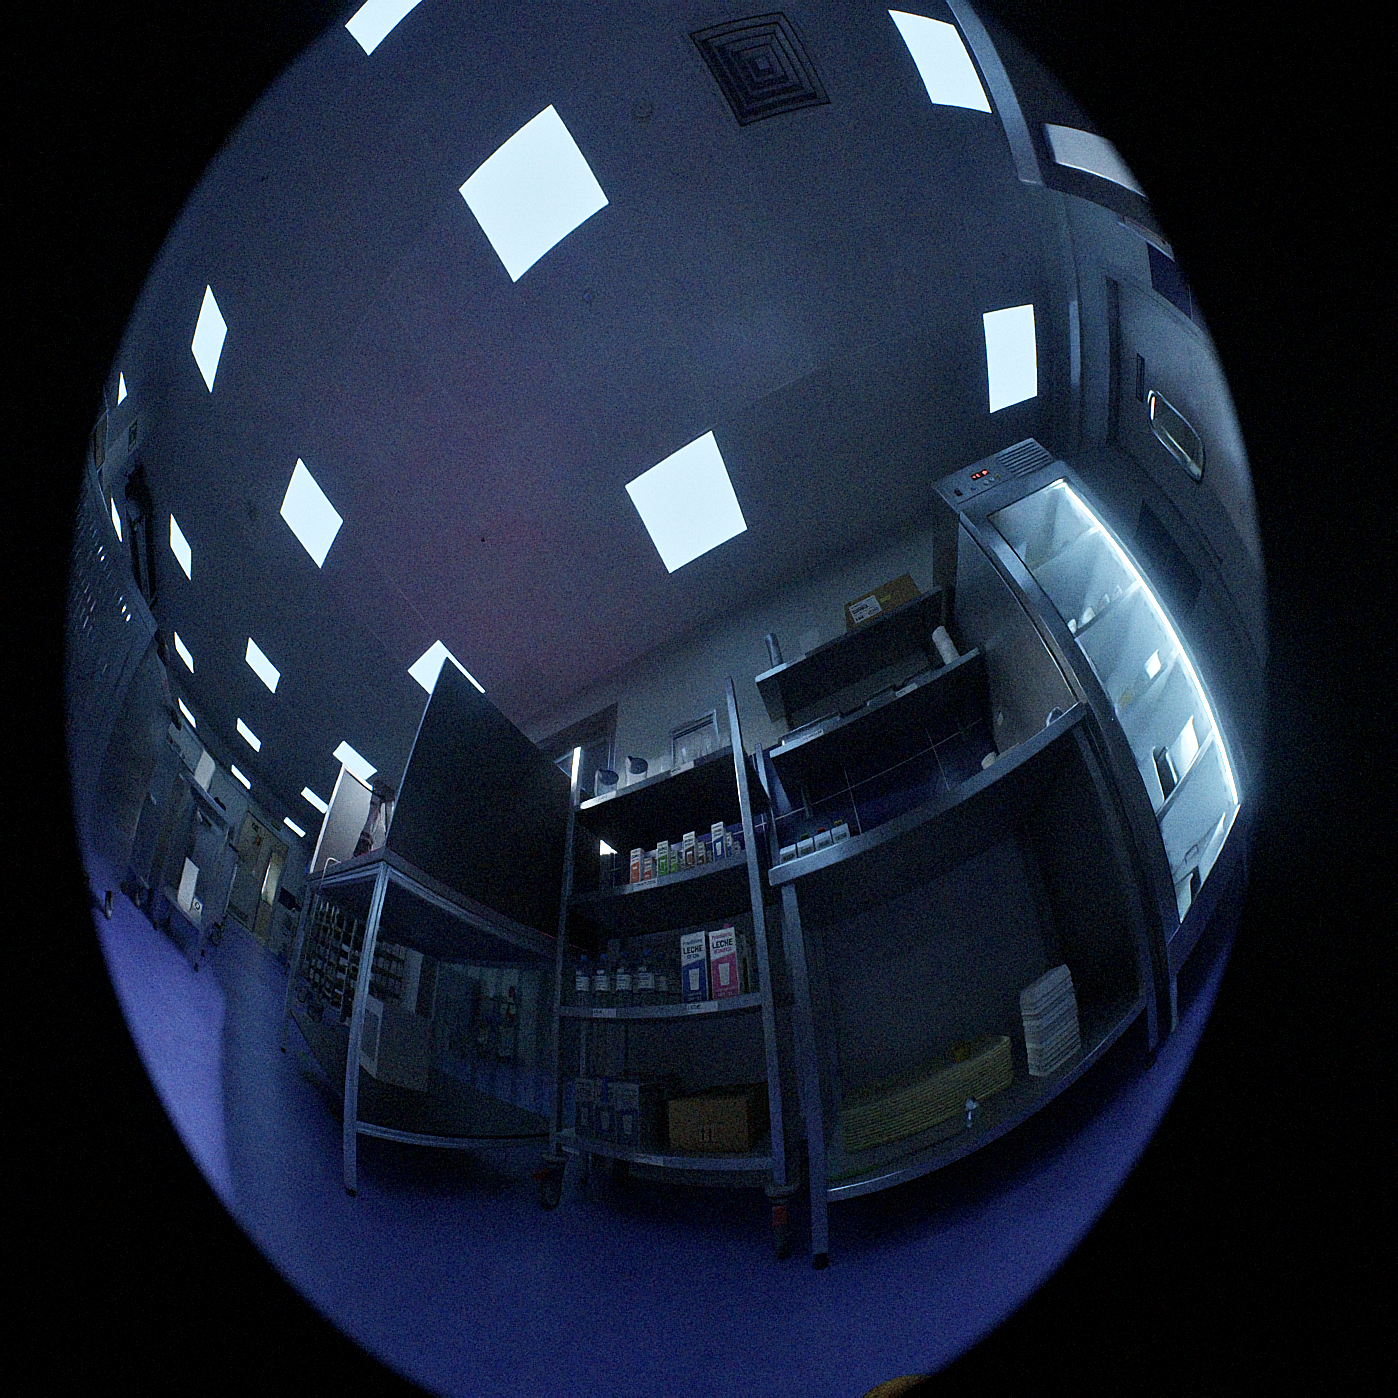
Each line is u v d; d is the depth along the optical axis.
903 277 1.280
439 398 1.649
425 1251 0.247
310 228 0.738
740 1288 0.316
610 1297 0.298
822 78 0.661
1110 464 1.030
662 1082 1.042
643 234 1.280
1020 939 0.837
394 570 2.281
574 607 2.596
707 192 1.151
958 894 1.090
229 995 0.699
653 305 1.499
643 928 1.589
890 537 2.163
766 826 1.716
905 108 0.632
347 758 3.774
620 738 2.530
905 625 1.595
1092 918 0.510
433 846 1.017
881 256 1.238
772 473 2.053
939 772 1.371
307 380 1.320
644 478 2.060
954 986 0.927
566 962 1.251
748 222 1.235
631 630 2.741
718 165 1.061
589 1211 0.702
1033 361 1.311
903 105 0.623
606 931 1.829
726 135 0.958
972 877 1.084
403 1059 0.937
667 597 2.578
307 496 1.782
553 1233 0.529
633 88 0.793
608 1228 0.607
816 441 1.922
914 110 0.618
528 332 1.524
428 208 0.997
